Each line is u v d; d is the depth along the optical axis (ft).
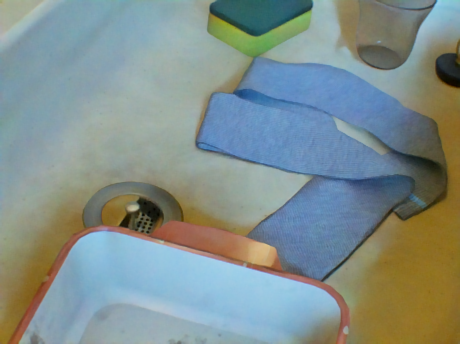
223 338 1.712
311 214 2.033
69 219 1.943
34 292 1.767
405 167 2.210
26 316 1.510
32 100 1.934
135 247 1.713
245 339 1.716
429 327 1.799
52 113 2.047
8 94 1.819
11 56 1.781
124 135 2.197
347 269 1.921
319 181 2.129
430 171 2.207
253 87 2.314
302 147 2.208
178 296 1.745
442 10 2.731
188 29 2.615
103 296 1.752
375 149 2.271
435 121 2.404
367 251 1.971
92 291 1.744
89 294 1.738
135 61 2.398
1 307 1.724
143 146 2.173
